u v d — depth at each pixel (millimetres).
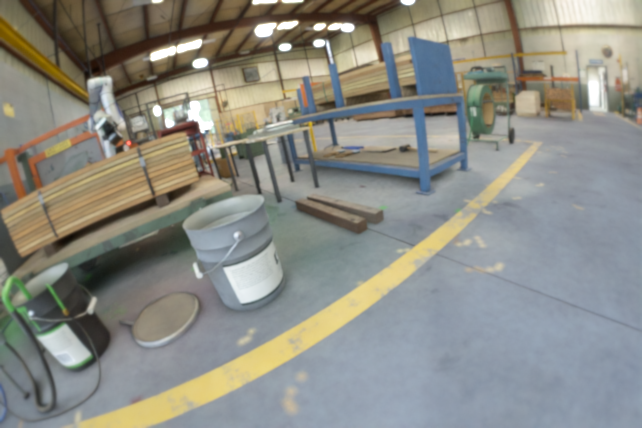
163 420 431
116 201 1084
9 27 739
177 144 1214
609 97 5193
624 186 859
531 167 1534
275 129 1832
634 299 333
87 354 584
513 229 906
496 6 7745
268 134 1780
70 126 1755
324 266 1011
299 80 18580
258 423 436
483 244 879
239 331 742
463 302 651
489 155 2040
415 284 787
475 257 823
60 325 515
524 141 2358
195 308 853
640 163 1036
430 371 482
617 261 487
